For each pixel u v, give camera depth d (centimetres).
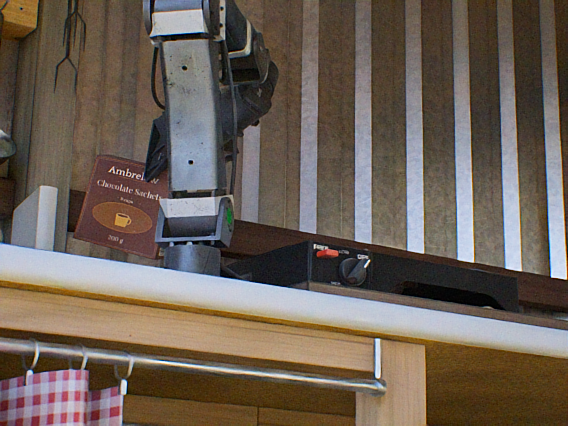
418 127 273.1
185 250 155.6
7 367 184.3
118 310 139.4
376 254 171.5
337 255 165.0
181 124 159.9
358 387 151.3
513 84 290.9
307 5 266.7
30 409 129.1
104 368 183.7
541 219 288.6
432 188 270.3
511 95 290.3
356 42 272.1
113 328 138.6
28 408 129.5
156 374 188.2
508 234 281.3
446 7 288.9
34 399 128.9
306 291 149.2
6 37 224.8
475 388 196.1
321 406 218.7
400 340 159.0
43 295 135.2
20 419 130.1
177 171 159.5
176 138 159.9
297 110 259.6
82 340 138.3
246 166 249.0
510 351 165.1
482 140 281.3
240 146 250.1
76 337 136.6
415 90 275.8
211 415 214.7
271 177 249.1
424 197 268.5
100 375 190.0
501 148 287.4
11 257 130.0
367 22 272.7
